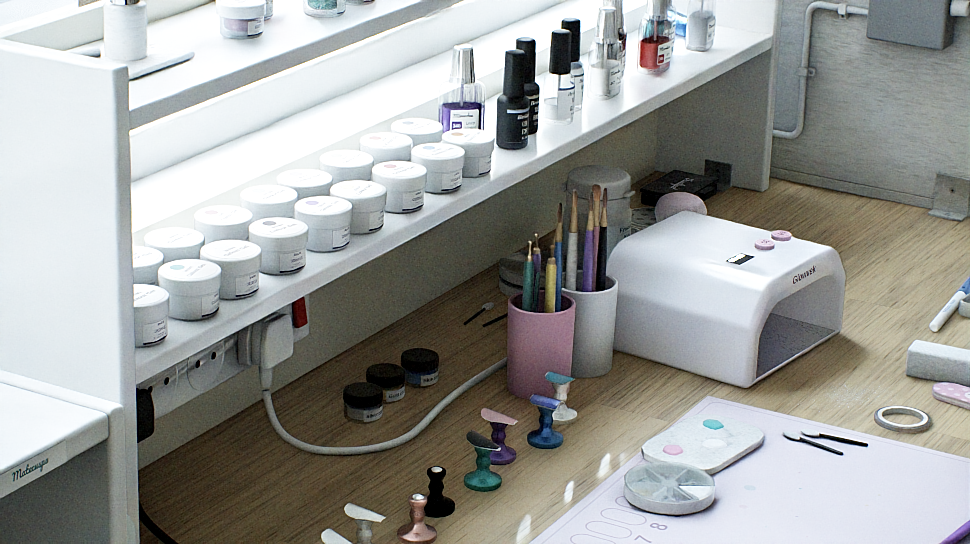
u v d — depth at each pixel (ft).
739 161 7.833
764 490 5.708
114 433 3.669
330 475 5.722
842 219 7.608
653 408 6.157
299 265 5.473
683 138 7.913
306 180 5.801
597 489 5.684
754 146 7.789
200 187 5.900
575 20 6.677
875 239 7.438
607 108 6.802
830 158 7.848
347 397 5.991
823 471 5.819
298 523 5.478
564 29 6.580
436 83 6.835
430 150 6.057
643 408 6.155
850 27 7.676
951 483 5.778
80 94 4.723
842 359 6.509
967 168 7.615
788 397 6.252
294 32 5.340
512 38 7.328
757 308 6.231
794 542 5.456
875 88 7.694
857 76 7.714
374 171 5.886
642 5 7.654
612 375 6.353
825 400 6.241
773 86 7.713
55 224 4.860
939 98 7.593
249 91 6.308
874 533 5.512
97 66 4.684
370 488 5.662
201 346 5.136
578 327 6.269
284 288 5.388
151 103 4.802
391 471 5.754
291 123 6.427
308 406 6.100
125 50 5.011
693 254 6.417
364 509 5.296
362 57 6.772
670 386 6.296
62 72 4.730
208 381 5.657
